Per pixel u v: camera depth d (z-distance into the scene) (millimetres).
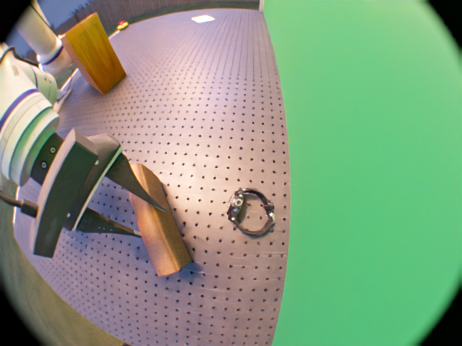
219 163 353
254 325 221
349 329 63
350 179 135
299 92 293
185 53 533
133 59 553
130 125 399
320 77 196
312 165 233
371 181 103
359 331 51
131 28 812
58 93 447
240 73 468
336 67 148
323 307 117
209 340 207
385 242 73
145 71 499
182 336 206
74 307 185
